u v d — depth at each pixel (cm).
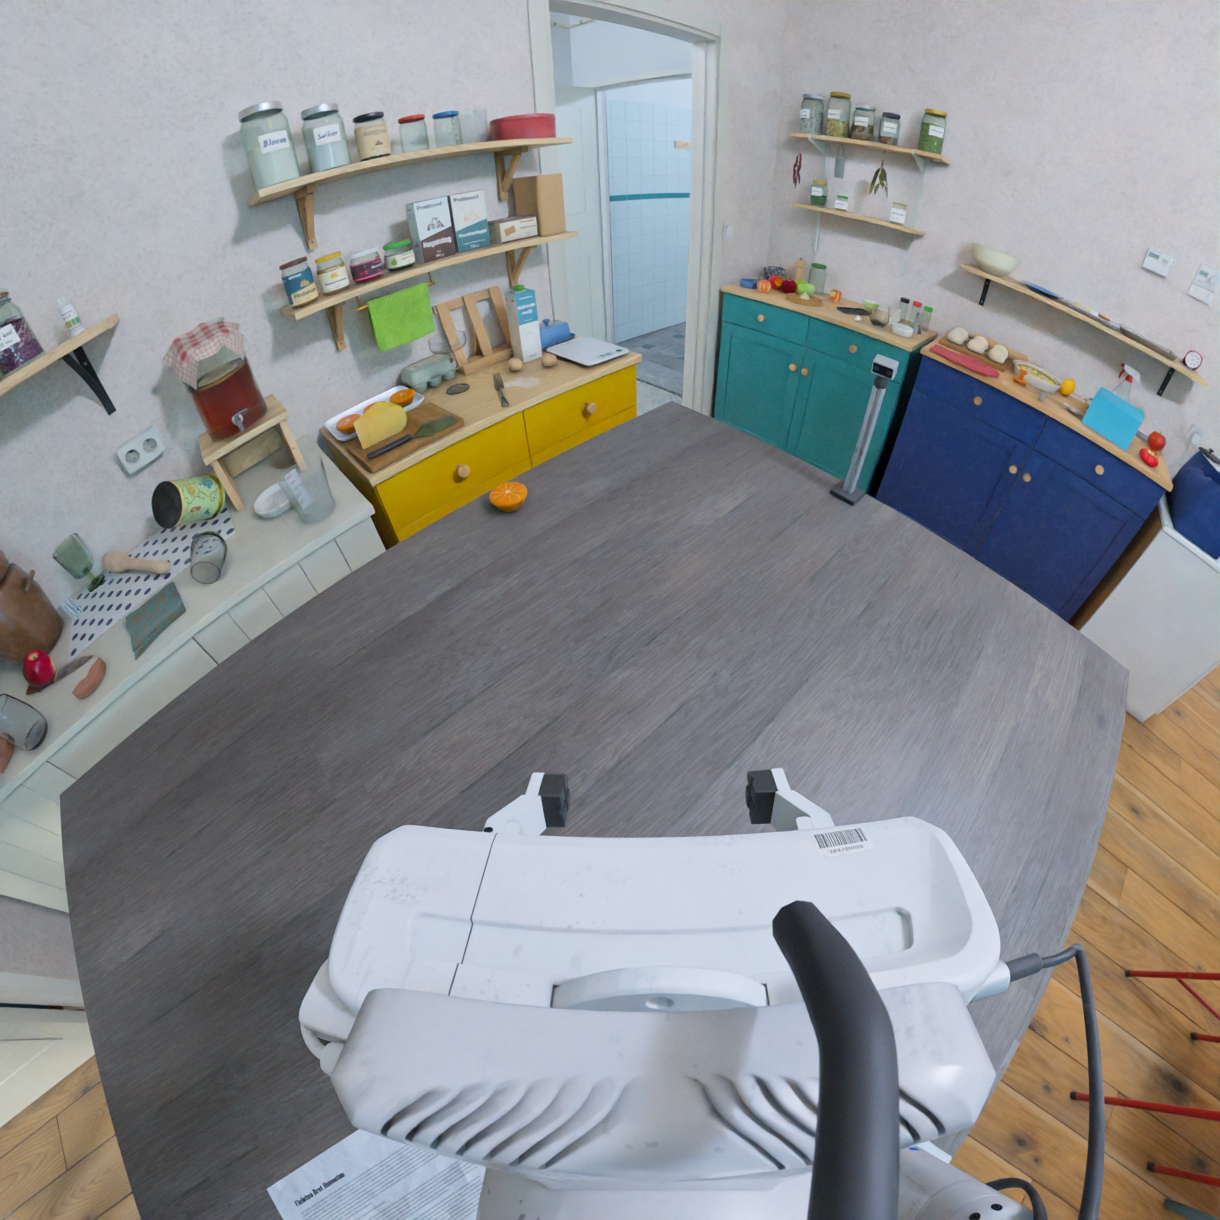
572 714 65.3
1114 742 55.4
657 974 9.1
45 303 48.1
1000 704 62.6
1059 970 89.3
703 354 228.0
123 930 39.6
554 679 69.0
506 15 72.1
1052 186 100.5
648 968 9.3
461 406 119.1
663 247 343.0
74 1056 61.3
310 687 68.2
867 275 185.1
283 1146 27.1
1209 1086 50.8
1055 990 85.7
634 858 14.2
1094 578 142.3
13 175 31.4
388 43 62.7
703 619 75.3
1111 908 96.6
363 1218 23.4
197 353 68.9
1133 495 115.1
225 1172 23.4
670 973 9.1
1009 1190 52.5
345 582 83.0
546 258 139.1
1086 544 140.0
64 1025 57.3
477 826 55.3
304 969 41.8
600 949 11.3
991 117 98.4
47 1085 54.8
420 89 76.3
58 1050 56.6
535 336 133.0
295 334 99.5
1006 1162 57.7
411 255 96.4
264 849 51.2
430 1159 29.1
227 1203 21.2
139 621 72.6
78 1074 61.7
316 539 86.5
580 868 13.9
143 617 73.5
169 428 86.3
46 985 55.7
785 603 77.0
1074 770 53.8
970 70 90.4
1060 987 85.8
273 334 95.0
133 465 80.5
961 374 146.5
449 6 63.0
